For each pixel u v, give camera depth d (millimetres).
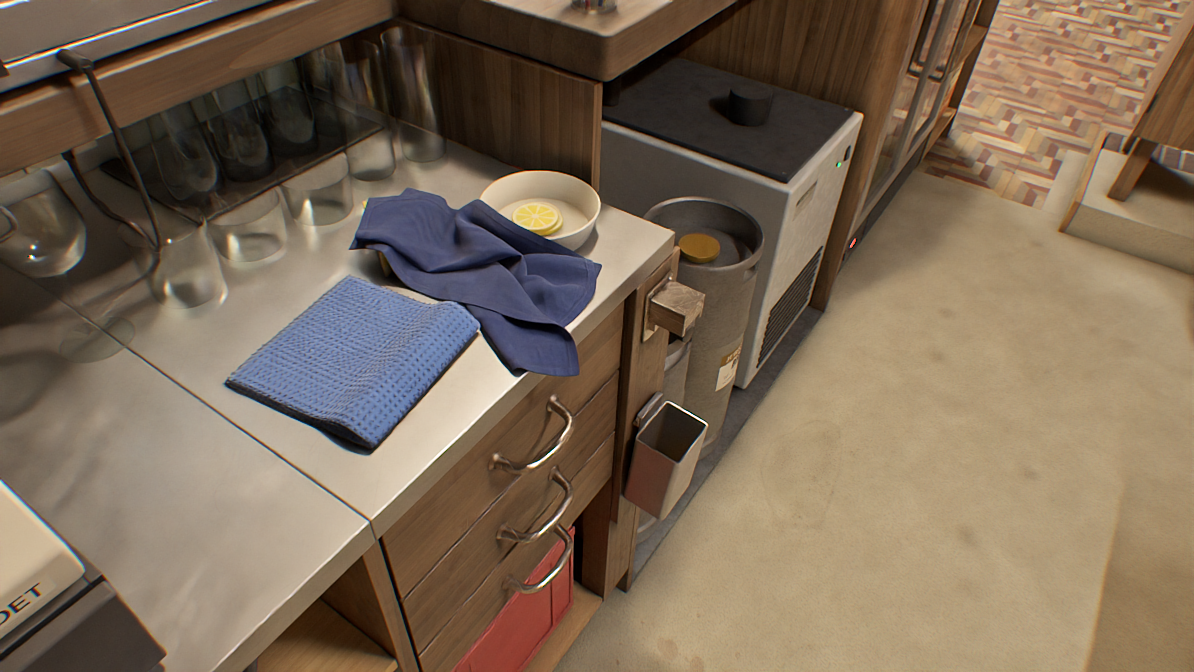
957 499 1673
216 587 546
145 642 479
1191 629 1466
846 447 1772
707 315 1400
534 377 728
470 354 727
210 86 792
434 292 788
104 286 785
